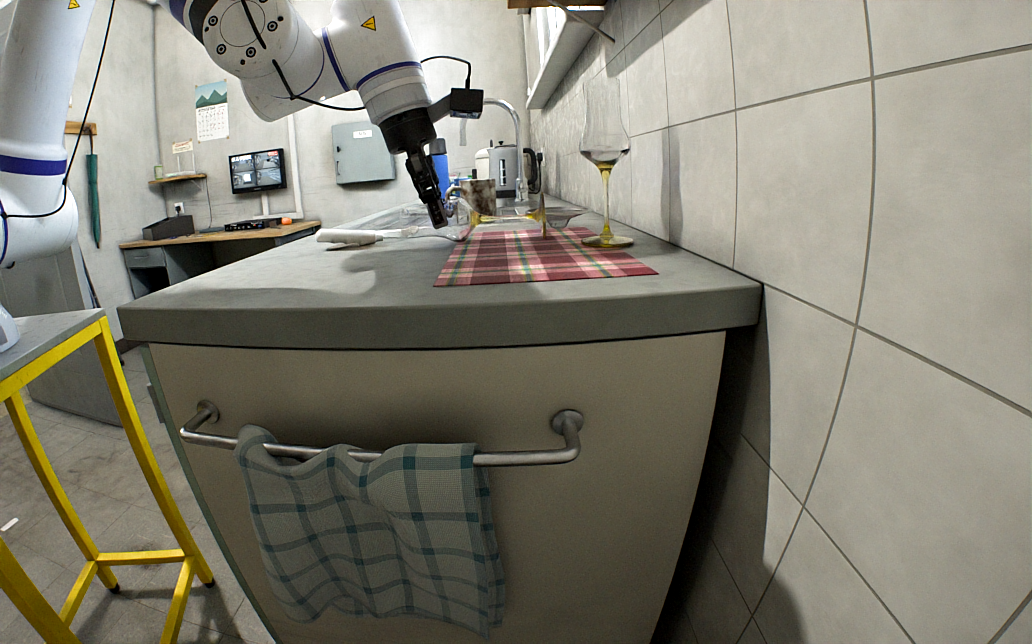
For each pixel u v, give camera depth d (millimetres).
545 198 1434
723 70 314
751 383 297
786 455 240
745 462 294
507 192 1589
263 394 332
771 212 270
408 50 501
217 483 363
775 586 219
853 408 180
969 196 110
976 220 107
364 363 318
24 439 528
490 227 731
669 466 322
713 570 318
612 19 609
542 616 374
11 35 374
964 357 111
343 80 503
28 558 620
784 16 220
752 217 296
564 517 339
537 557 352
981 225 104
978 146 102
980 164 102
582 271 368
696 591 344
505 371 311
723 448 347
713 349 298
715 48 320
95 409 1336
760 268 288
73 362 1300
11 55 380
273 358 324
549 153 1570
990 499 84
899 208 151
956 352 116
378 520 301
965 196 112
